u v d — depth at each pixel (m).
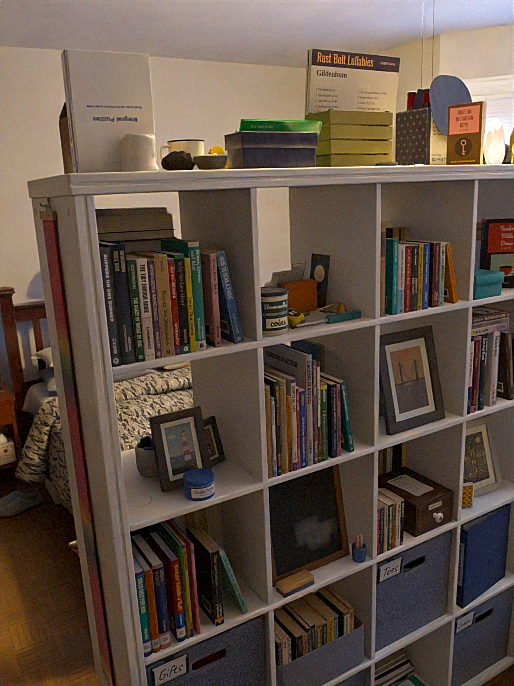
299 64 4.594
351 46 4.062
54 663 2.344
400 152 1.886
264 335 1.387
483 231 1.839
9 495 3.572
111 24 3.291
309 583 1.595
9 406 3.677
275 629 1.636
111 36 3.542
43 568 2.958
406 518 1.819
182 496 1.389
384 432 1.700
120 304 1.176
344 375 1.670
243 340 1.363
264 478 1.438
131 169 1.168
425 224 1.783
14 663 2.350
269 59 4.373
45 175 3.917
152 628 1.368
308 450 1.504
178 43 3.785
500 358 1.876
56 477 3.110
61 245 1.214
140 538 1.452
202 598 1.510
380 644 1.826
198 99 4.350
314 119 1.578
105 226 1.346
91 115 1.188
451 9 3.264
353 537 1.763
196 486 1.351
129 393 3.395
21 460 3.261
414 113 1.811
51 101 3.845
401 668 2.120
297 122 1.477
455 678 2.083
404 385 1.711
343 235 1.573
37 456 3.201
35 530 3.303
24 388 3.935
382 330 2.026
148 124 1.244
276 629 1.636
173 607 1.402
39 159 3.879
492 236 1.832
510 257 1.851
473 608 2.043
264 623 1.565
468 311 1.700
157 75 4.162
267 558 1.494
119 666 1.430
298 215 1.732
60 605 2.682
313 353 1.759
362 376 1.603
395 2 3.104
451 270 1.640
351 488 1.731
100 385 1.175
